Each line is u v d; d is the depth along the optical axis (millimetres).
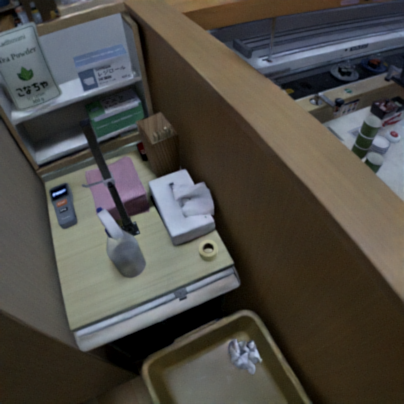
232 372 826
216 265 812
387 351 371
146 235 876
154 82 984
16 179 813
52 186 1005
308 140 447
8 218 650
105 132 1074
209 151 750
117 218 902
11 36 729
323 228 420
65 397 1086
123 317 757
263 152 498
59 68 933
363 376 454
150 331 1163
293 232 509
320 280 482
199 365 842
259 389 794
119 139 1096
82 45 914
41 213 943
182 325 1187
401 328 331
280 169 442
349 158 423
